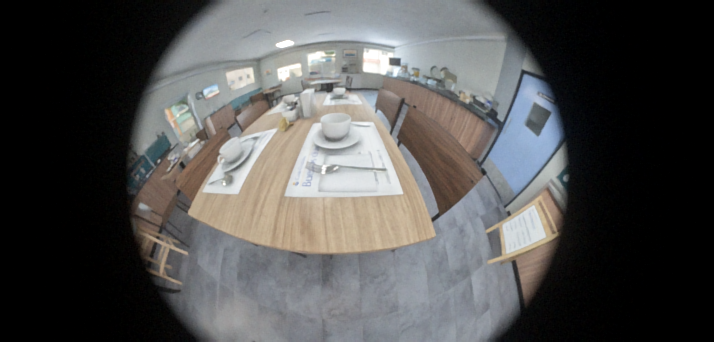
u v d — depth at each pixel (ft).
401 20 3.515
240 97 10.660
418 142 1.547
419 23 3.099
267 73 13.587
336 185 0.828
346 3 2.298
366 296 1.834
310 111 1.652
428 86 6.650
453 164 0.948
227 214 0.625
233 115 9.517
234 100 9.673
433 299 1.451
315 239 0.595
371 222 0.664
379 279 2.107
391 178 0.882
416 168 4.529
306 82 7.667
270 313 1.239
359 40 10.784
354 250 0.559
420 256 2.366
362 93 14.781
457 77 4.638
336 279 2.138
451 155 0.979
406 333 0.939
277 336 0.784
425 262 2.228
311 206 0.732
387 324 1.239
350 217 0.687
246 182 0.851
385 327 1.184
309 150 1.117
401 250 2.552
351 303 1.722
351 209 0.722
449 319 0.825
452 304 1.130
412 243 0.566
